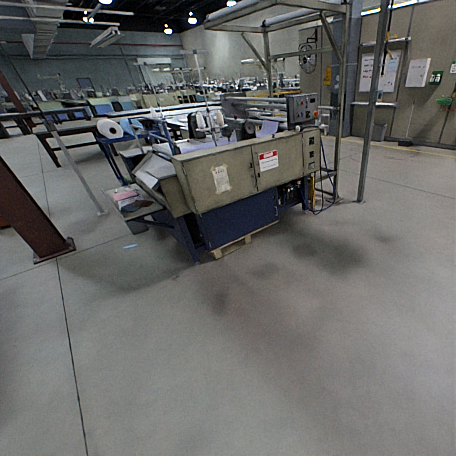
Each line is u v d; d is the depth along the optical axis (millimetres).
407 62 5133
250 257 2454
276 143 2154
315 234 2747
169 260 2479
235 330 1751
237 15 2198
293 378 1454
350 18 5243
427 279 2079
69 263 2520
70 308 2004
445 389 1365
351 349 1588
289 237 2722
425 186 3705
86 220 3316
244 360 1562
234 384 1442
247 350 1618
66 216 3451
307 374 1470
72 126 5666
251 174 2117
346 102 6207
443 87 4876
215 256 2415
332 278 2145
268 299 1979
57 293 2159
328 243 2589
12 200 2269
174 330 1777
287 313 1854
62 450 1220
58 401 1412
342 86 2613
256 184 2209
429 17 4565
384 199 3402
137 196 2328
